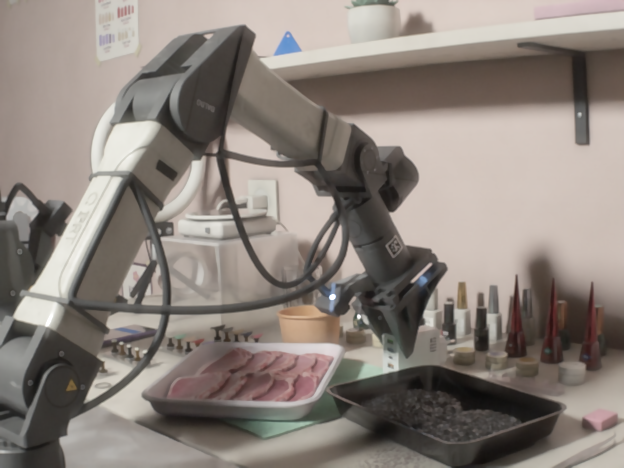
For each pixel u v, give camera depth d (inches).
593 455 28.03
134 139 25.85
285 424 33.22
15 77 94.60
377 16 46.10
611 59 41.08
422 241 52.01
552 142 44.39
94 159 55.90
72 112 84.21
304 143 32.08
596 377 37.70
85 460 28.48
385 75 52.67
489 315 46.19
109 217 24.12
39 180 91.85
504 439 28.30
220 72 27.12
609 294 42.77
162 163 26.16
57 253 24.77
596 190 42.72
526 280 46.64
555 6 36.67
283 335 44.83
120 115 27.06
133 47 74.11
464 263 49.79
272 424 33.27
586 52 42.11
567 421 31.97
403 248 37.20
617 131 41.38
